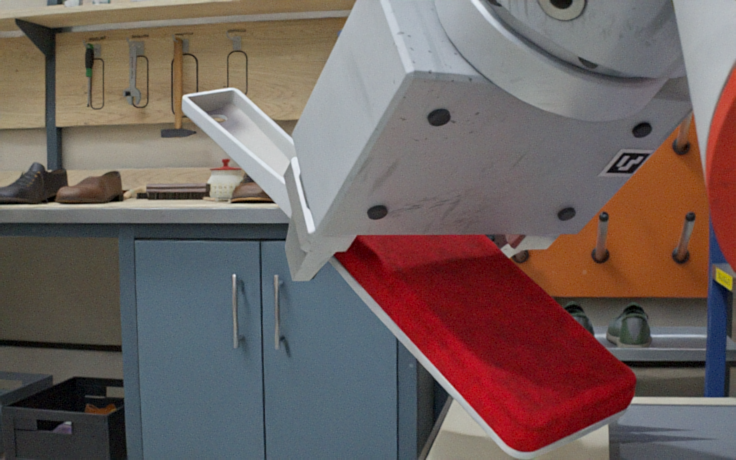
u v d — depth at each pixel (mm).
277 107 2722
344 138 273
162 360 2157
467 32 242
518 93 242
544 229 322
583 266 2514
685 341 2386
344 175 273
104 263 2904
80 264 2920
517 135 269
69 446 2302
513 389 283
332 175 281
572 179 297
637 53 218
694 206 2450
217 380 2134
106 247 2900
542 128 269
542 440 276
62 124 2854
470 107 253
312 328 2085
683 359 2152
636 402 433
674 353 2155
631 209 2482
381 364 2060
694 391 2587
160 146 2849
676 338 2433
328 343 2080
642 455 338
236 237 2113
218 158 2816
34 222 2210
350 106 269
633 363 2627
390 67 246
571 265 2520
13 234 2221
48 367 2962
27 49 2866
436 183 282
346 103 272
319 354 2085
